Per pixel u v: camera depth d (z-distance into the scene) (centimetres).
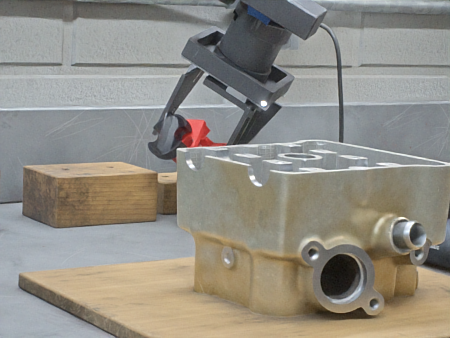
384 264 96.9
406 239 92.4
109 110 143.3
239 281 94.6
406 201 95.7
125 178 129.4
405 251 94.1
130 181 129.8
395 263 97.3
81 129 141.7
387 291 97.7
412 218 96.3
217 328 88.2
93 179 127.4
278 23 119.3
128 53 148.0
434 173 95.8
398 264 97.4
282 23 119.1
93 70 146.3
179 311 92.2
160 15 149.6
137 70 149.4
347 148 105.9
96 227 127.6
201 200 96.0
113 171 130.5
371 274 92.2
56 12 142.3
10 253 114.1
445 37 174.5
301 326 89.8
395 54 170.1
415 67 172.8
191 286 99.9
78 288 97.5
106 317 90.2
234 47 128.3
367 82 168.0
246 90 127.7
